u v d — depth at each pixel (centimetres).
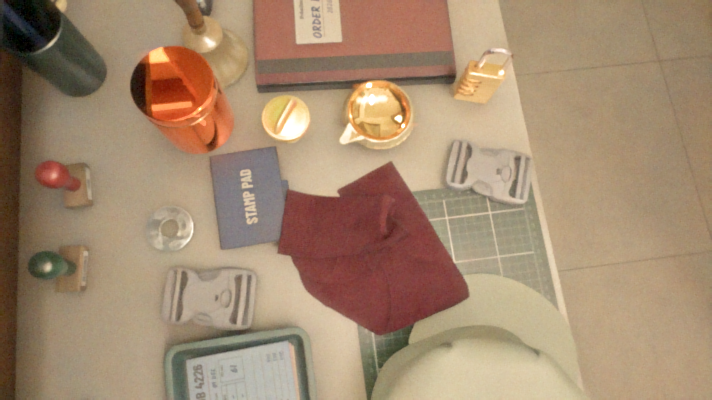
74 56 47.2
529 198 52.2
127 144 52.0
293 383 46.4
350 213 49.8
